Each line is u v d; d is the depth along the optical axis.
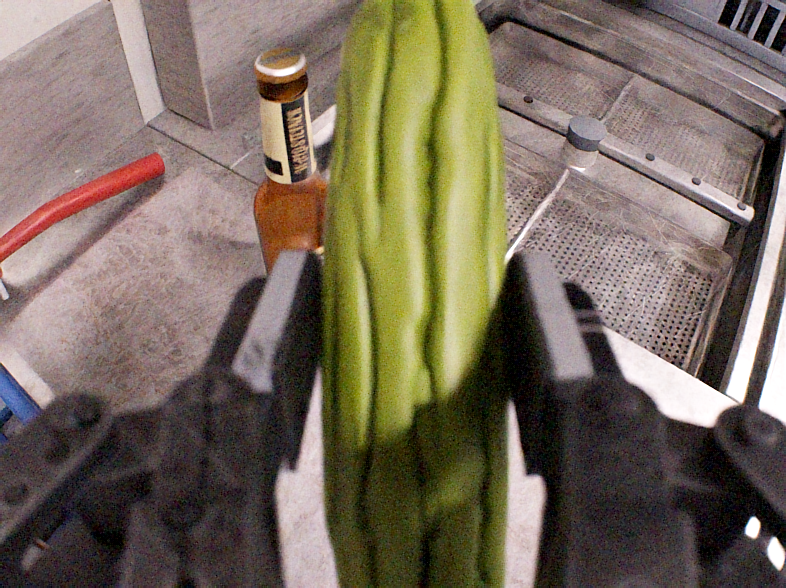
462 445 0.095
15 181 0.463
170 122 0.582
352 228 0.097
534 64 0.858
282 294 0.094
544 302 0.092
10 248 0.429
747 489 0.060
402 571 0.095
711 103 0.766
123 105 0.534
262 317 0.089
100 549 0.072
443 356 0.094
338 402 0.100
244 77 0.569
